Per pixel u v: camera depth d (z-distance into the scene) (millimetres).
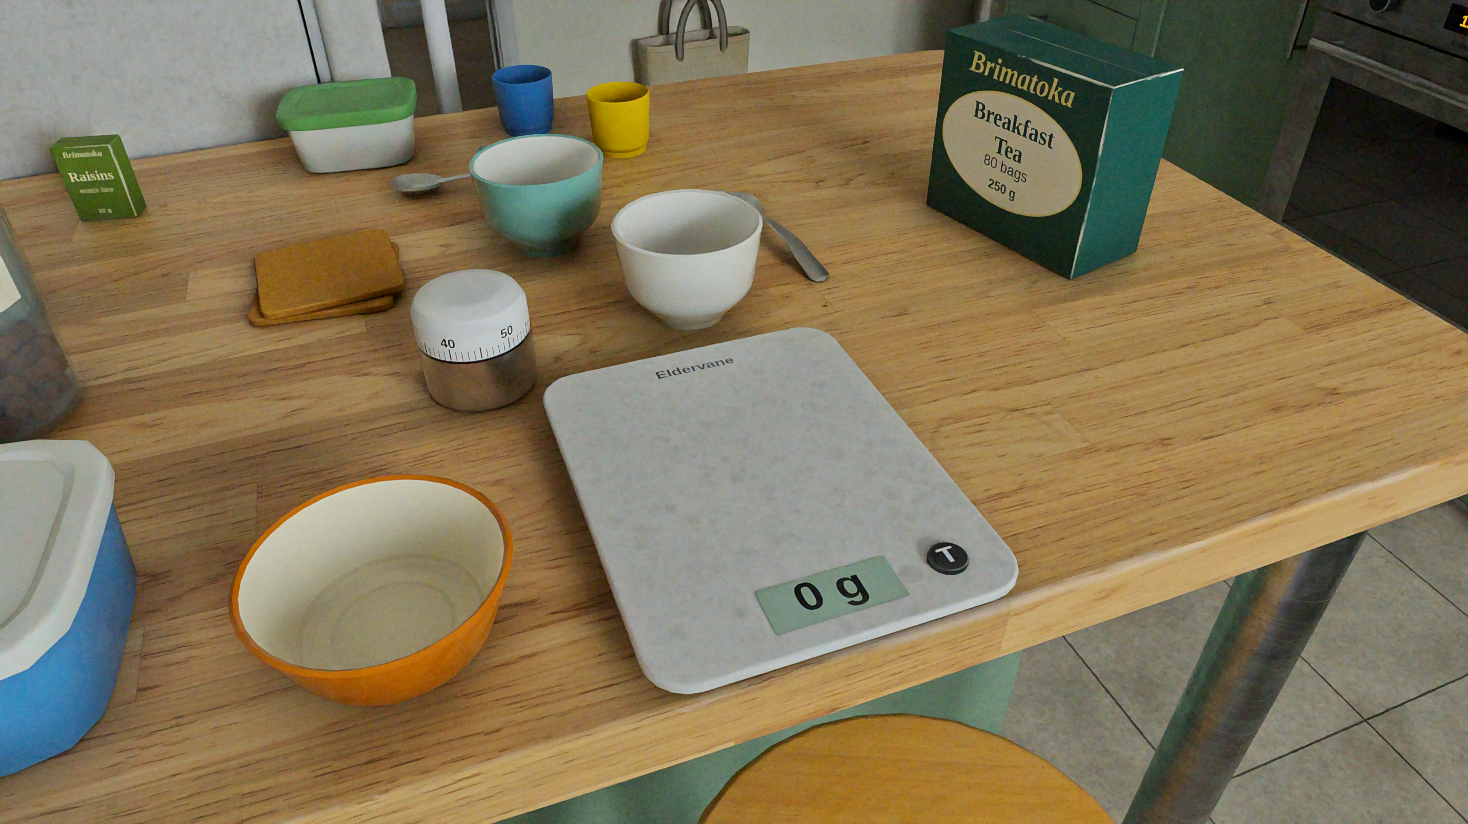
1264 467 497
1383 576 1652
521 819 995
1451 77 1534
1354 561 1681
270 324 610
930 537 434
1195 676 742
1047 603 437
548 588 436
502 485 490
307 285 626
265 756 368
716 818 637
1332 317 611
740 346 555
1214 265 664
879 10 3292
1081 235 627
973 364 571
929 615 400
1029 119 627
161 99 820
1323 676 1489
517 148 688
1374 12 1632
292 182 782
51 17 756
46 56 771
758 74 975
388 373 568
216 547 456
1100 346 585
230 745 372
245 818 348
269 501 482
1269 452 506
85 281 659
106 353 588
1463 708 1436
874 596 406
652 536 436
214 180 788
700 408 510
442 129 867
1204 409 536
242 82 835
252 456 509
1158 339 591
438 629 407
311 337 600
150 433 525
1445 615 1581
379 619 411
